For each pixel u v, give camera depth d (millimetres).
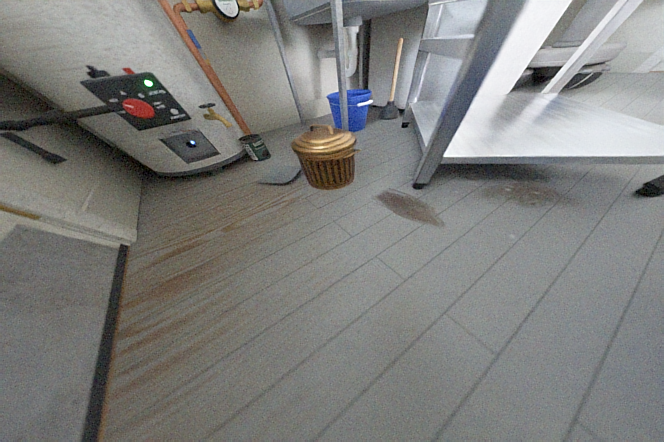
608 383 230
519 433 209
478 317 297
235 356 292
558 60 1055
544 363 249
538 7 730
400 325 300
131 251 493
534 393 230
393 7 670
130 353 311
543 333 273
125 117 454
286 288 368
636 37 1232
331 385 255
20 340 242
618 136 422
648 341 255
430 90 964
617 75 1302
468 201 501
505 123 546
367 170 681
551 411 218
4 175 371
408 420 224
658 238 365
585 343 260
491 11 224
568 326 276
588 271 332
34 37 360
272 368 276
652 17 1157
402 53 949
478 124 562
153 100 460
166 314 354
